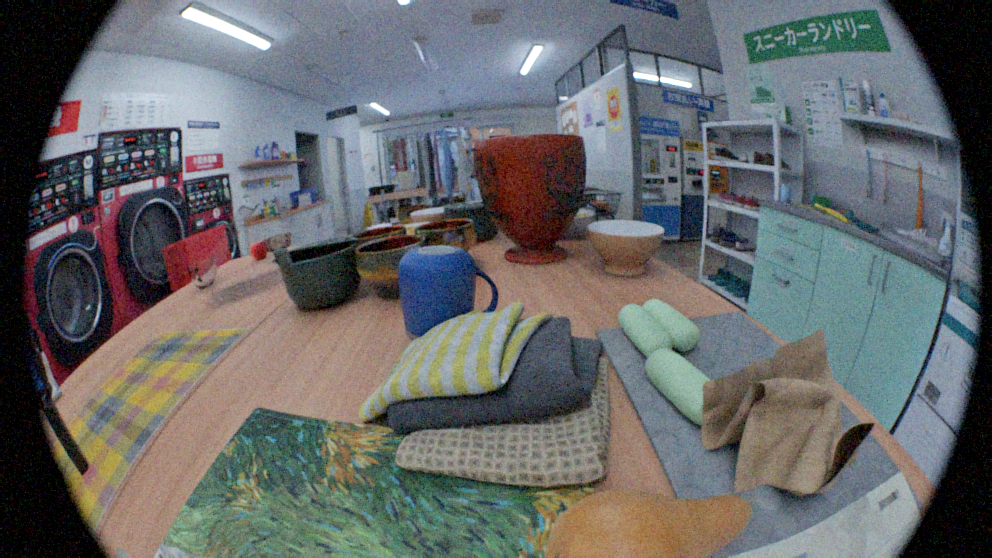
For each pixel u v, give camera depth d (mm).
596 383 254
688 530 90
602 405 240
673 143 3350
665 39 2677
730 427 159
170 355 329
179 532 83
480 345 236
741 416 154
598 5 2111
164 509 93
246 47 1613
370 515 159
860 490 73
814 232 927
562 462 178
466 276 343
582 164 569
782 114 1178
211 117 1831
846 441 92
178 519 93
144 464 121
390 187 4247
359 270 488
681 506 104
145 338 383
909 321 377
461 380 209
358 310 481
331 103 4623
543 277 560
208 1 688
